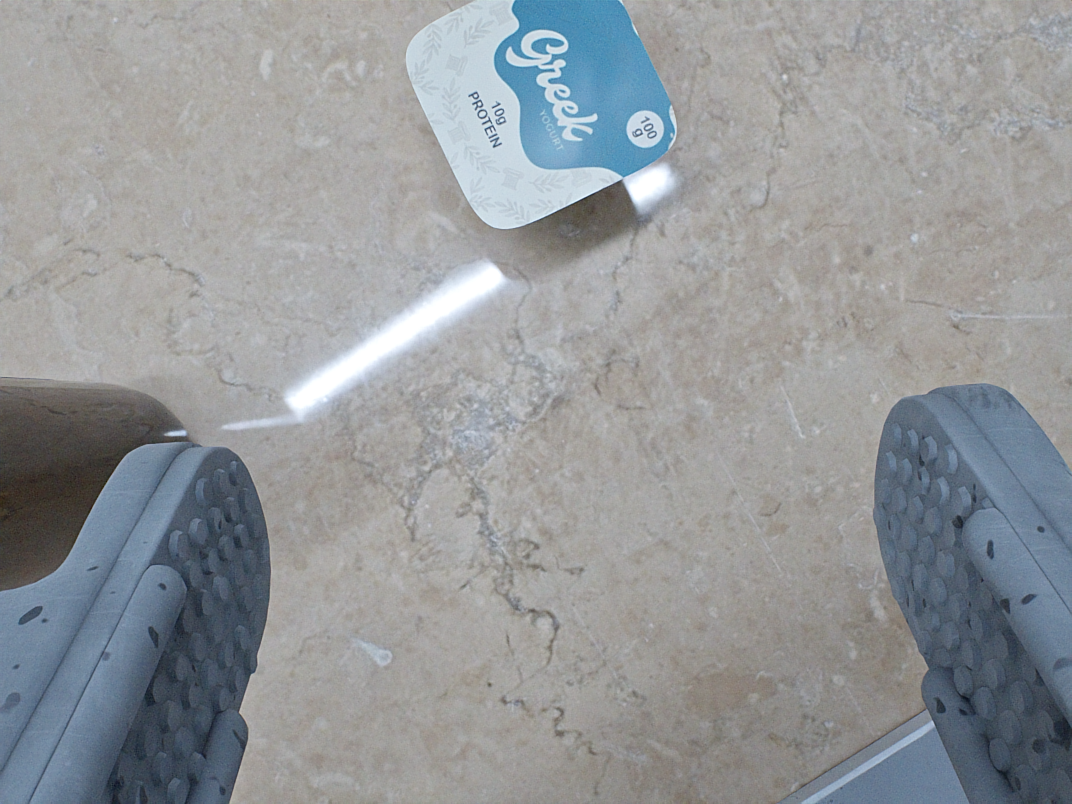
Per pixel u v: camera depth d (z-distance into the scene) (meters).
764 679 0.286
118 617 0.074
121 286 0.290
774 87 0.289
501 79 0.238
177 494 0.088
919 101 0.288
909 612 0.100
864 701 0.286
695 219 0.288
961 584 0.084
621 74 0.237
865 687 0.286
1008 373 0.287
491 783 0.286
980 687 0.082
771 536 0.287
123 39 0.291
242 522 0.103
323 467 0.288
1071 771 0.067
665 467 0.287
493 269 0.289
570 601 0.287
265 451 0.289
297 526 0.288
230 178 0.290
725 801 0.286
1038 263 0.287
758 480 0.287
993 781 0.078
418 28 0.290
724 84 0.289
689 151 0.289
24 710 0.065
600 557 0.287
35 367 0.290
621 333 0.288
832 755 0.285
